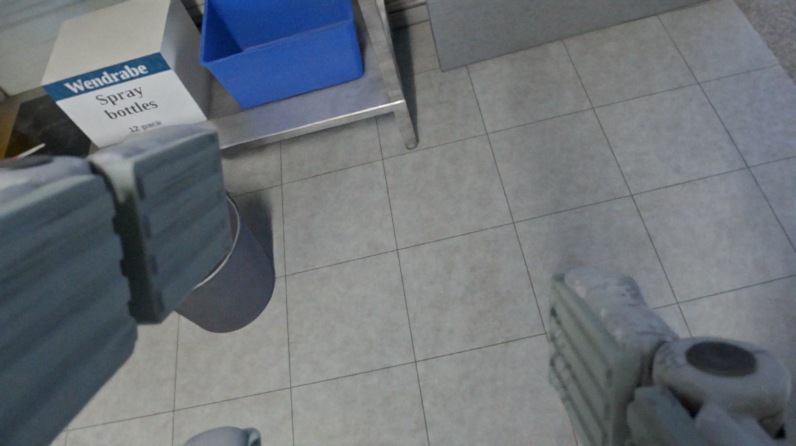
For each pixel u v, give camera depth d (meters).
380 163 1.706
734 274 1.325
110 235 0.061
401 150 1.715
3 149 1.796
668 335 0.077
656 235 1.416
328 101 1.595
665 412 0.061
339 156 1.751
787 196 1.395
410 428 1.299
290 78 1.570
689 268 1.355
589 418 0.081
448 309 1.429
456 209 1.572
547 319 1.365
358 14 1.764
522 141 1.643
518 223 1.512
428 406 1.317
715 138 1.521
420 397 1.331
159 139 0.079
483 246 1.498
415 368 1.369
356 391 1.369
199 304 1.350
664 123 1.578
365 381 1.377
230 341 1.504
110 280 0.060
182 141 0.081
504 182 1.585
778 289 1.285
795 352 1.208
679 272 1.356
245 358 1.471
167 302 0.072
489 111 1.724
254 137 1.583
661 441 0.059
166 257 0.072
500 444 1.243
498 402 1.290
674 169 1.499
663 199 1.461
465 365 1.348
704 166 1.485
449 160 1.661
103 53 1.493
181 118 1.639
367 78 1.611
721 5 1.761
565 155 1.590
